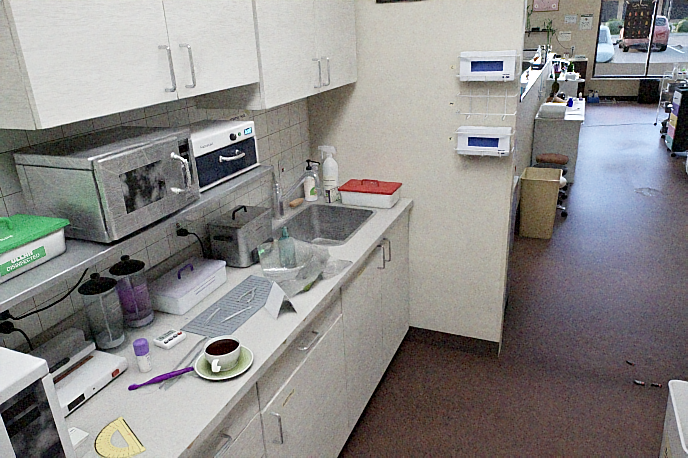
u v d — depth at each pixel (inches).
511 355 114.73
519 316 129.32
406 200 106.87
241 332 63.60
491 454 89.18
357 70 103.83
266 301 70.07
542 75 244.38
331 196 107.26
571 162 224.91
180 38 56.47
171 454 45.82
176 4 55.39
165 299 67.89
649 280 143.17
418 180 106.93
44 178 49.94
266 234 84.22
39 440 35.77
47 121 43.20
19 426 34.28
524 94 163.10
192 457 49.38
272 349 59.95
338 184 111.35
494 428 94.74
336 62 93.25
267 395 61.59
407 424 96.71
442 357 115.24
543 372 108.80
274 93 75.20
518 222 187.42
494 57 89.83
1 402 33.00
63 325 60.17
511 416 97.36
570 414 97.11
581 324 124.73
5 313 52.64
